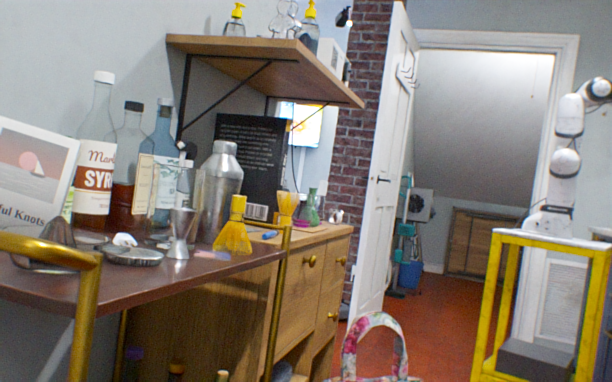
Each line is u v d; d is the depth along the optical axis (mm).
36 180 736
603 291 2429
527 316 3594
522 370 2316
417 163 6335
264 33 1852
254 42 1209
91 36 1049
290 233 1098
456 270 6565
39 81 941
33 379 1032
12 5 866
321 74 1423
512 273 2653
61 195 738
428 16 3858
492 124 5426
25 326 992
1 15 849
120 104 1163
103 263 725
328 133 8089
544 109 5055
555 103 3557
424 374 2873
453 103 5348
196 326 1241
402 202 5076
